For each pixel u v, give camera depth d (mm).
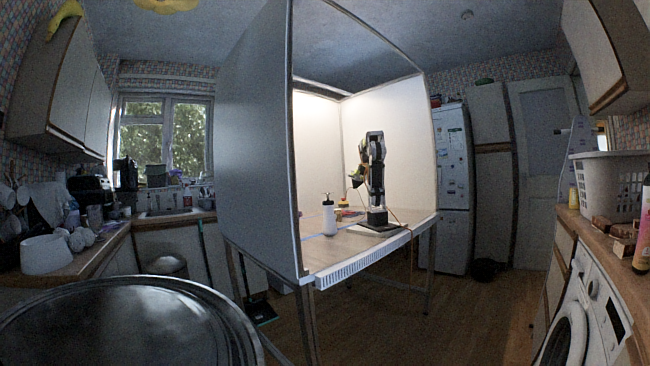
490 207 1742
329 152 1836
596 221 298
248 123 712
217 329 231
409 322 1269
